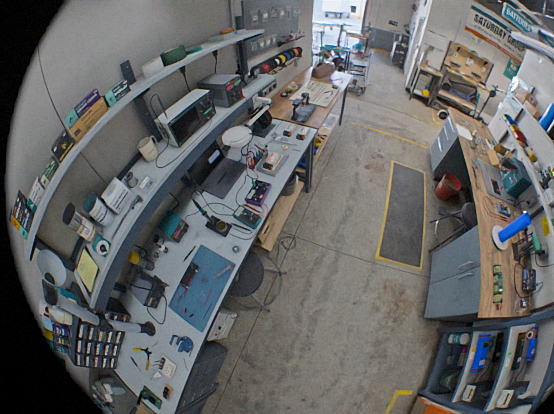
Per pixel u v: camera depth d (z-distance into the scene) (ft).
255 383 3.237
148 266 2.350
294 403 2.924
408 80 13.603
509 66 8.032
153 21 1.417
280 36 4.843
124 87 1.335
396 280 5.479
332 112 10.896
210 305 2.339
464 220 4.751
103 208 1.434
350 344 4.240
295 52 5.534
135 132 2.098
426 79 12.841
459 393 1.722
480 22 6.961
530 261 2.800
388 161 8.720
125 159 2.039
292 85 6.565
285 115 5.387
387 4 17.750
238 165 4.037
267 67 4.531
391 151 9.178
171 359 1.578
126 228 1.601
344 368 3.757
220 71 3.475
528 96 3.229
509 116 4.633
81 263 1.042
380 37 22.253
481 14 6.394
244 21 3.219
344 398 3.087
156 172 2.162
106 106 1.156
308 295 5.125
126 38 1.166
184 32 2.105
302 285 5.300
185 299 2.312
